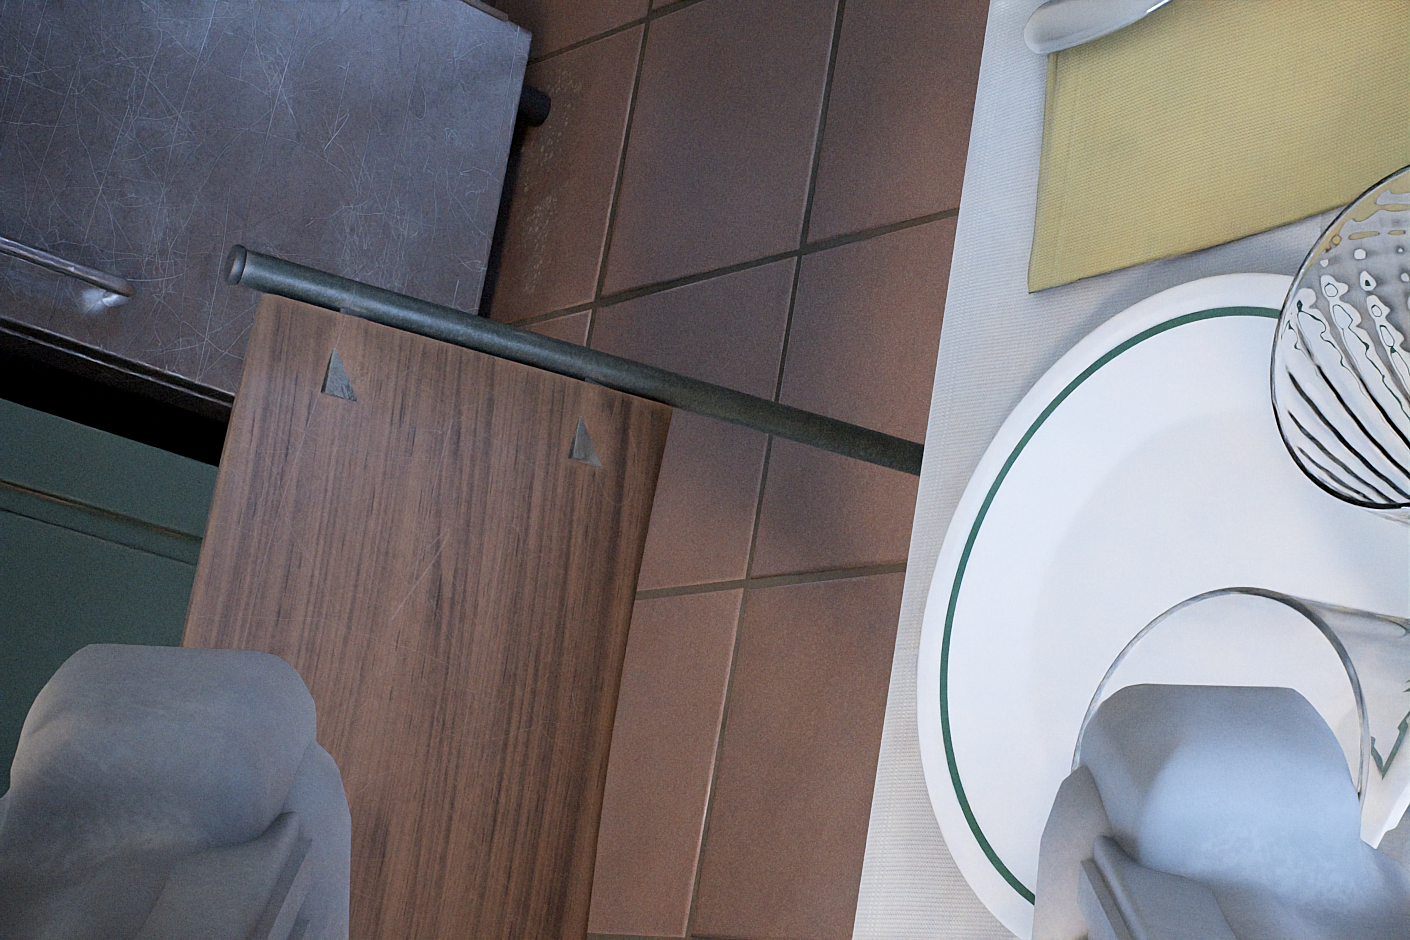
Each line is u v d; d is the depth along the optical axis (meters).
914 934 0.758
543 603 1.110
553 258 2.491
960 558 0.766
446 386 1.097
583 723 1.110
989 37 0.856
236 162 2.271
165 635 2.139
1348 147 0.716
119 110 2.200
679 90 2.411
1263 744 0.150
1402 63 0.712
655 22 2.478
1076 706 0.726
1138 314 0.737
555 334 2.449
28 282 2.130
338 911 0.153
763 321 2.205
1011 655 0.749
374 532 1.076
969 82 2.089
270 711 0.147
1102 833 0.153
